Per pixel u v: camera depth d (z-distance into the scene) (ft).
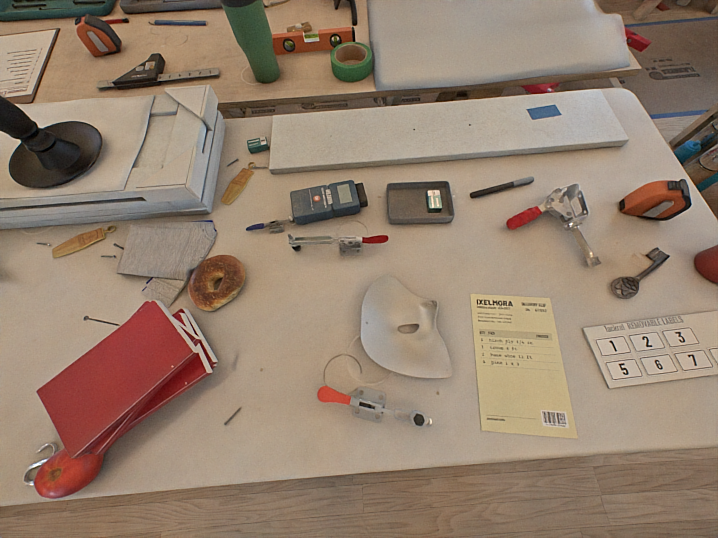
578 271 1.696
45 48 2.600
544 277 1.687
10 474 1.379
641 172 1.964
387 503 3.283
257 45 2.073
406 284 1.695
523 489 3.299
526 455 1.345
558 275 1.690
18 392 1.523
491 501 3.264
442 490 3.316
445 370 1.379
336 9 2.734
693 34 6.428
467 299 1.648
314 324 1.617
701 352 1.488
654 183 1.685
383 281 1.612
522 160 2.038
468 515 3.221
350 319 1.622
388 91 2.295
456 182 1.979
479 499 3.274
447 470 3.389
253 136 2.207
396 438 1.386
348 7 2.757
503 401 1.434
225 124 2.255
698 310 1.587
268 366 1.535
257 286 1.718
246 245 1.831
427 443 1.374
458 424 1.402
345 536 3.180
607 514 3.194
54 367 1.567
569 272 1.695
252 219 1.908
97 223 1.930
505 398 1.439
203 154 1.830
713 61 6.059
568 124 2.075
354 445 1.380
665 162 1.991
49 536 3.267
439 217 1.789
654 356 1.486
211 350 1.522
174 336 1.345
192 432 1.423
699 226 1.790
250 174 2.042
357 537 3.174
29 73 2.466
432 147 2.029
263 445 1.391
